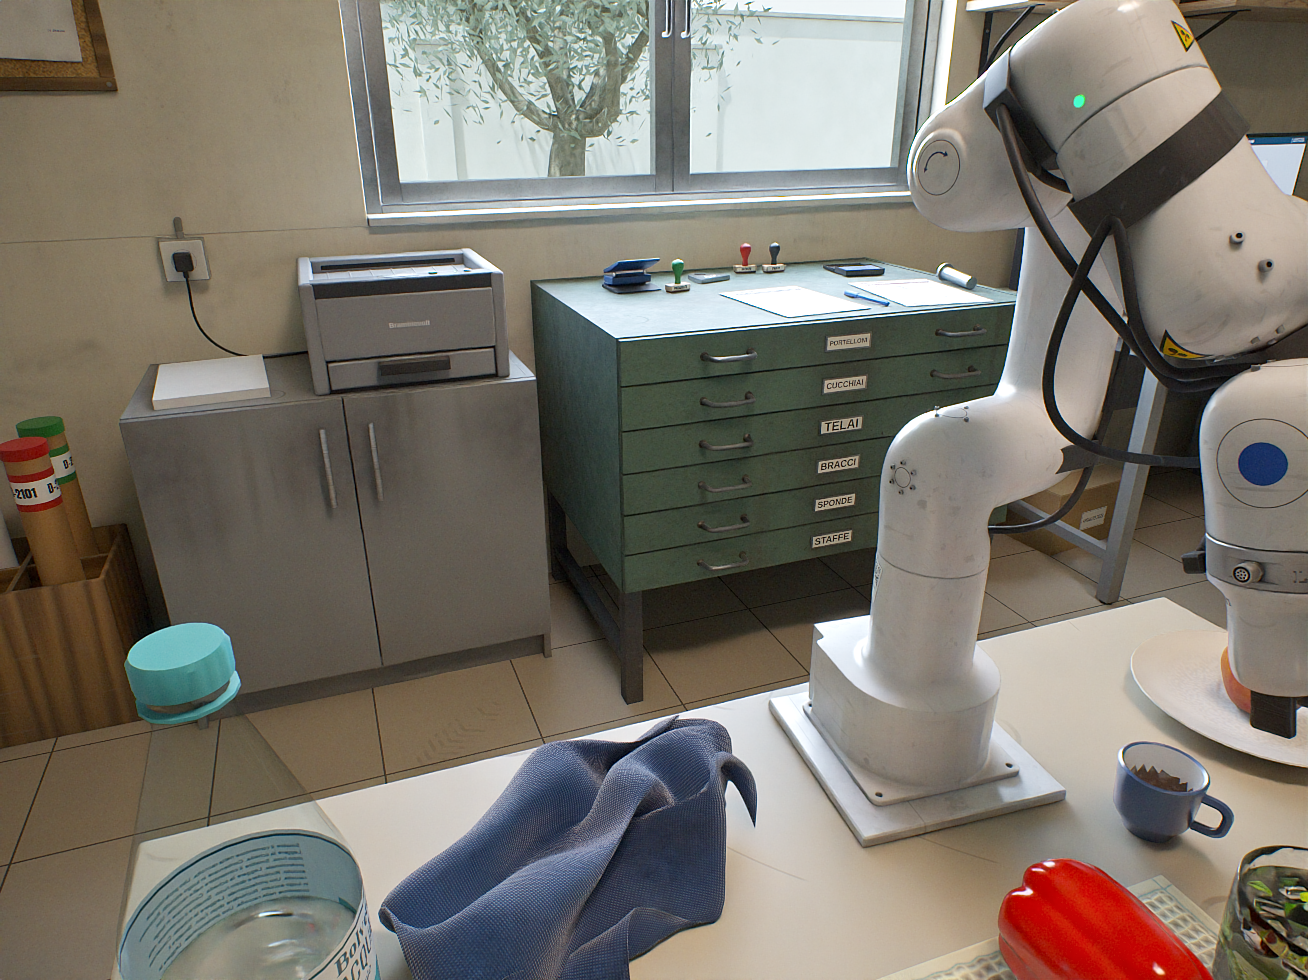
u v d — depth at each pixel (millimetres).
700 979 540
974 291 2080
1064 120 462
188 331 2036
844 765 697
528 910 518
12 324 1912
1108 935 470
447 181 2169
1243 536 431
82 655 1881
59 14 1739
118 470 2094
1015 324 668
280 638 1912
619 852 618
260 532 1812
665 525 1843
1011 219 544
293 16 1882
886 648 665
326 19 1904
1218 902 589
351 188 2043
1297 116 2957
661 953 557
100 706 1936
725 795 686
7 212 1836
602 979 528
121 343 1998
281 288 2070
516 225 2204
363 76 2020
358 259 2015
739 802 678
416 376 1831
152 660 290
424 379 1839
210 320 2043
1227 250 416
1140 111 435
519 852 602
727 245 2419
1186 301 427
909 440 606
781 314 1840
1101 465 2814
